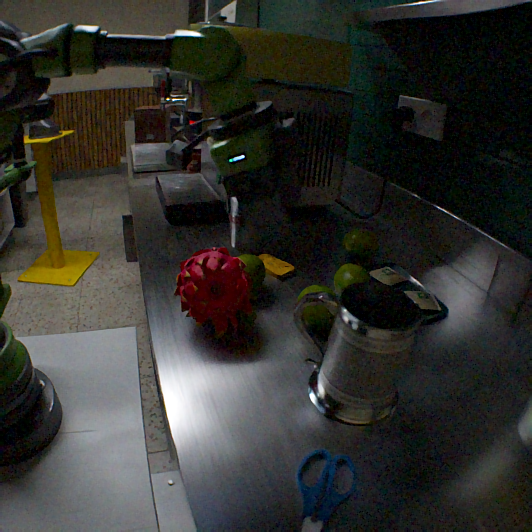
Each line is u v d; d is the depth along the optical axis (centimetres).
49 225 209.2
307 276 60.5
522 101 47.6
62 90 364.7
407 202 77.4
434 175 71.6
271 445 31.9
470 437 32.0
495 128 54.3
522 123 48.6
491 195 58.2
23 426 42.8
